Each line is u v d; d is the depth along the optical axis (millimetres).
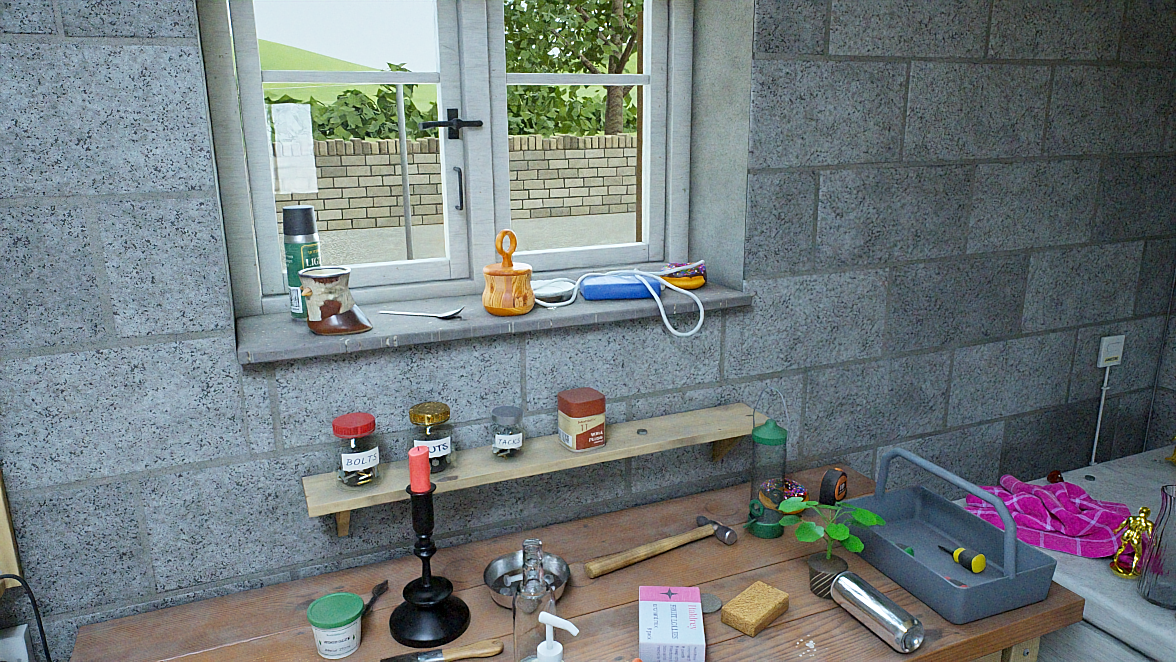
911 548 1469
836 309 1820
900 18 1704
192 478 1352
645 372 1657
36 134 1157
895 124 1764
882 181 1786
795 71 1633
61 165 1177
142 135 1209
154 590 1371
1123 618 1393
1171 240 2238
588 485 1667
